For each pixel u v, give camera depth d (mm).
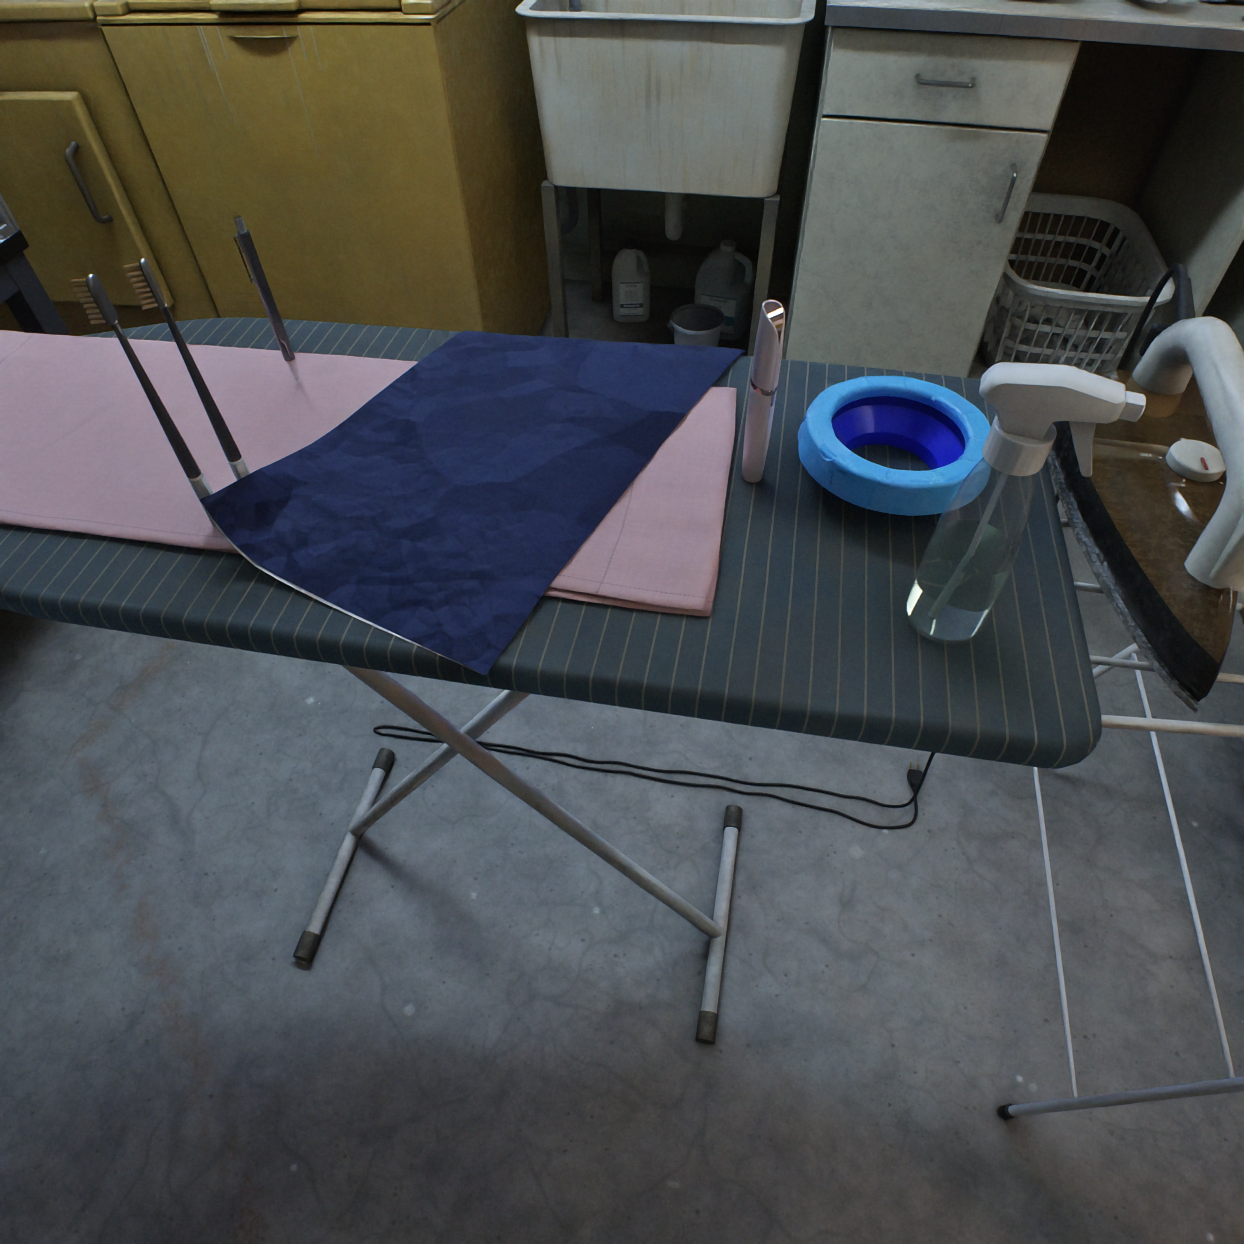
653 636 522
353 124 1552
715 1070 1146
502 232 1897
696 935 1269
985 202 1616
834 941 1257
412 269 1777
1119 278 2029
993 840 1355
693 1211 1039
